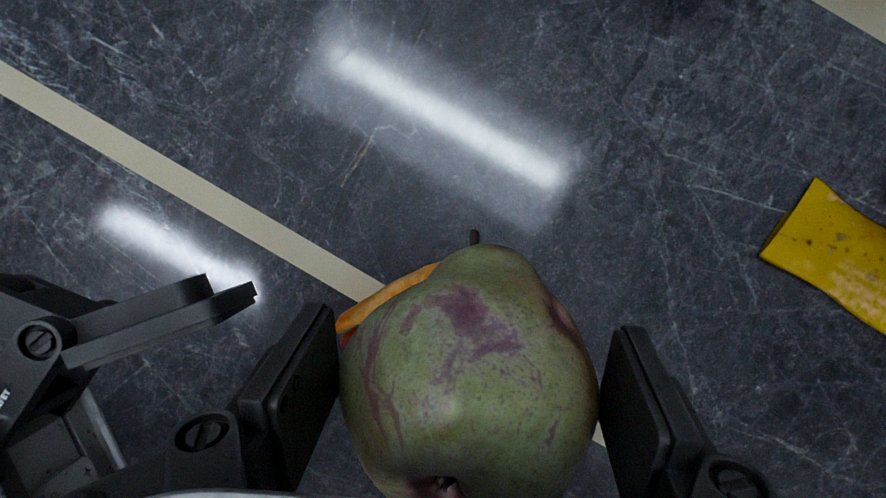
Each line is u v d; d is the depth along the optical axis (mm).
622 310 452
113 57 453
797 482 462
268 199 460
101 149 464
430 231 454
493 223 450
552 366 115
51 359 118
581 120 434
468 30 431
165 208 467
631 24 422
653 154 434
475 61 434
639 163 436
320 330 116
